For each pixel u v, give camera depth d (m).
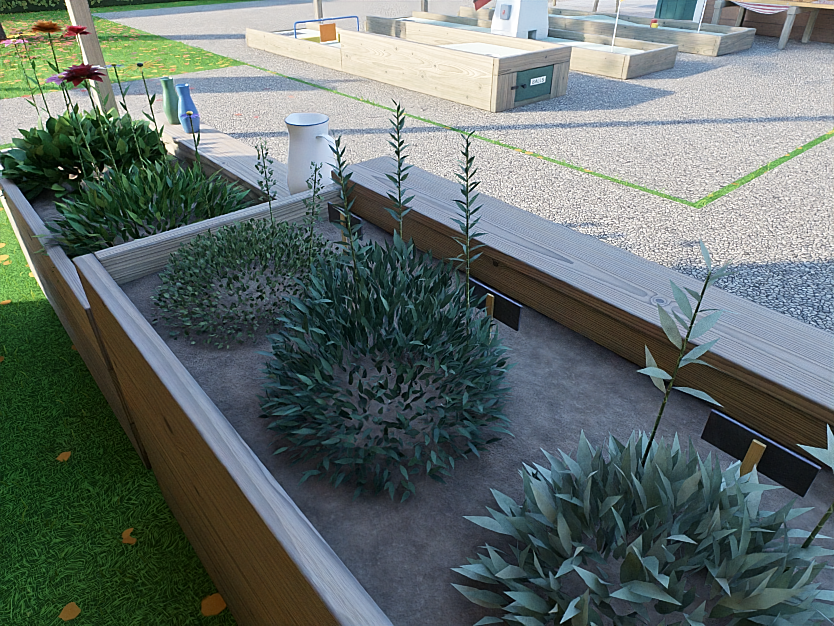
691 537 0.449
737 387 0.671
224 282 0.956
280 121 3.735
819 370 0.641
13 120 3.784
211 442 0.583
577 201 2.614
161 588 1.079
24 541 1.163
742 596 0.372
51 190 1.700
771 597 0.363
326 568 0.467
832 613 0.440
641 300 0.764
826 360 0.656
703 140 3.376
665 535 0.409
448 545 0.546
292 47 5.536
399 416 0.558
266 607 0.679
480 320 0.659
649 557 0.403
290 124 1.295
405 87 4.494
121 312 0.783
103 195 1.317
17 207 1.460
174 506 1.119
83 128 1.632
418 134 3.484
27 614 1.021
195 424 0.605
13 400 1.515
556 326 0.847
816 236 2.308
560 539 0.444
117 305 0.798
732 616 0.488
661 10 7.886
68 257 1.306
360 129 3.577
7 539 1.167
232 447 0.577
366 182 1.126
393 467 0.626
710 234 2.326
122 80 4.803
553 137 3.433
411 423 0.681
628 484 0.447
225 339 0.825
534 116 3.823
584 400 0.713
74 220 1.263
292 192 1.385
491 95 3.863
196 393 0.645
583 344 0.810
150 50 6.026
